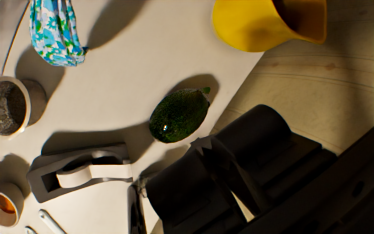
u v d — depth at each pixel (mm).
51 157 192
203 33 195
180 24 178
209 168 59
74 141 222
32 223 257
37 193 184
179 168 51
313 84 169
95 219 311
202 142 89
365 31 109
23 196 225
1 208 190
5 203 191
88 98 197
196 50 209
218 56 224
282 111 202
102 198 294
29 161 203
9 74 121
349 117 130
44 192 192
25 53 117
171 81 227
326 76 155
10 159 184
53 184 210
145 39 178
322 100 157
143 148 273
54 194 204
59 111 188
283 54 222
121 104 221
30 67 132
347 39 130
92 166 214
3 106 133
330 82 150
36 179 177
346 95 133
